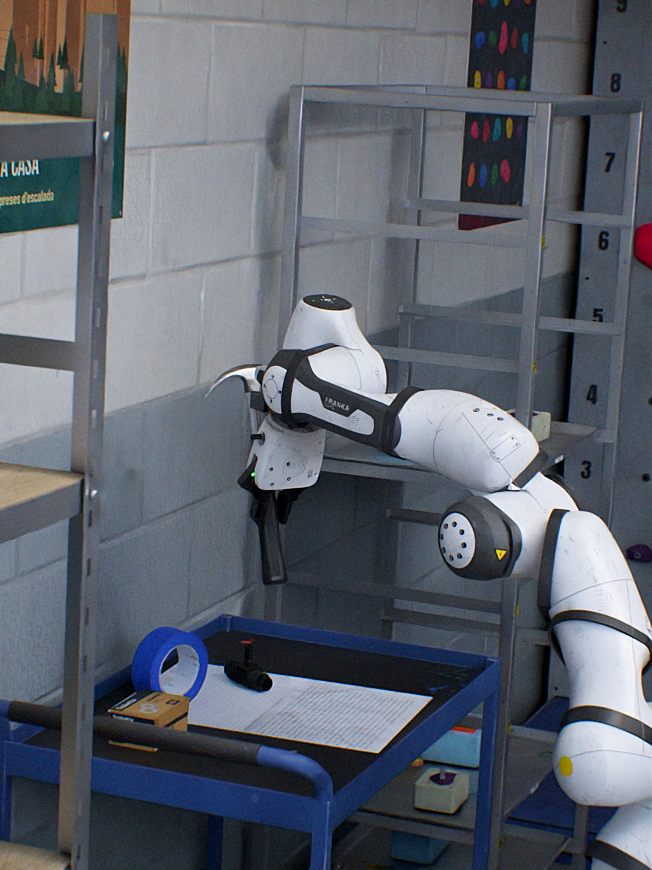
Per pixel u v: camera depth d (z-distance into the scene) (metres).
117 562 3.466
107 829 3.546
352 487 4.444
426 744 3.247
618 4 5.585
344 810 2.935
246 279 3.816
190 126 3.532
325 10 4.012
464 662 3.603
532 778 4.199
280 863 4.315
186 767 3.044
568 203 5.742
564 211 4.251
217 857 3.807
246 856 4.133
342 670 3.545
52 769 3.016
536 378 5.648
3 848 2.286
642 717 2.545
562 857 4.859
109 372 3.363
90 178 2.161
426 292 4.739
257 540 4.002
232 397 3.819
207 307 3.676
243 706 3.329
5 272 3.029
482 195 5.018
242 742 2.819
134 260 3.399
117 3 3.237
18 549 3.159
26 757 3.028
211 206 3.644
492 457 2.736
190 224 3.575
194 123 3.544
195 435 3.691
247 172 3.766
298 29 3.903
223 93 3.636
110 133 2.139
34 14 3.012
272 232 3.900
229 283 3.750
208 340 3.695
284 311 3.805
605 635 2.591
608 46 5.610
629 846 2.580
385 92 3.680
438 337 4.853
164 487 3.599
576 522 2.648
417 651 3.630
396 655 3.644
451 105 3.641
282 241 3.788
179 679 3.332
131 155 3.350
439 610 5.095
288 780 3.015
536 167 3.605
